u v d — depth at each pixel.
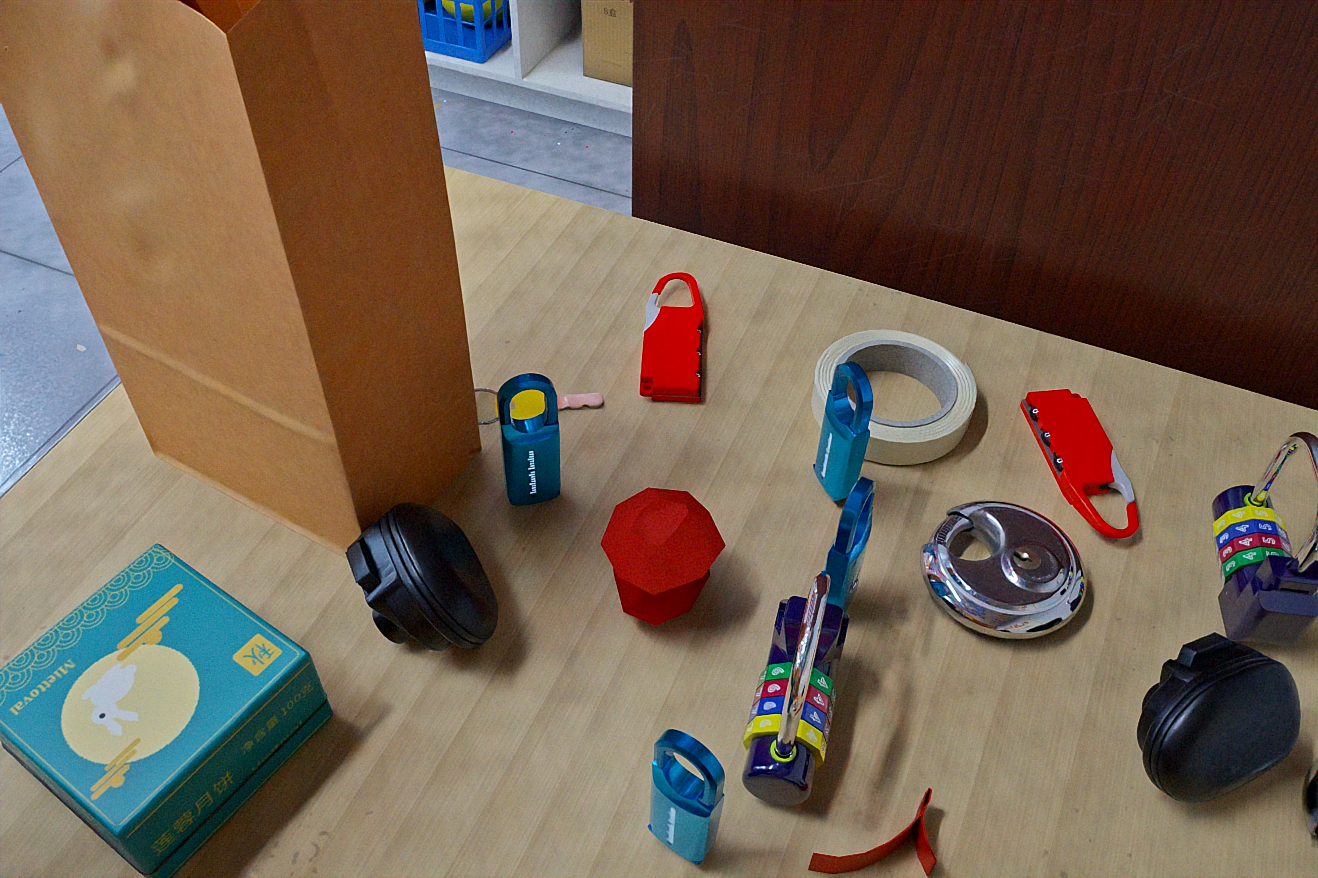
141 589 0.414
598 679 0.445
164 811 0.366
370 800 0.409
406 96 0.380
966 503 0.491
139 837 0.360
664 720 0.434
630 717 0.434
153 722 0.378
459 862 0.394
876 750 0.427
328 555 0.483
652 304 0.585
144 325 0.437
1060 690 0.446
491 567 0.480
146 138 0.361
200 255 0.383
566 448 0.527
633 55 0.612
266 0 0.319
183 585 0.416
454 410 0.489
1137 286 0.586
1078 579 0.464
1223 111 0.507
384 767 0.418
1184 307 0.583
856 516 0.414
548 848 0.398
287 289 0.368
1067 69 0.523
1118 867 0.397
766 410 0.547
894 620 0.467
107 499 0.500
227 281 0.384
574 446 0.528
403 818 0.405
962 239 0.609
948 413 0.524
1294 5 0.464
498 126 2.266
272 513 0.494
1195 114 0.513
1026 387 0.561
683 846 0.386
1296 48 0.475
